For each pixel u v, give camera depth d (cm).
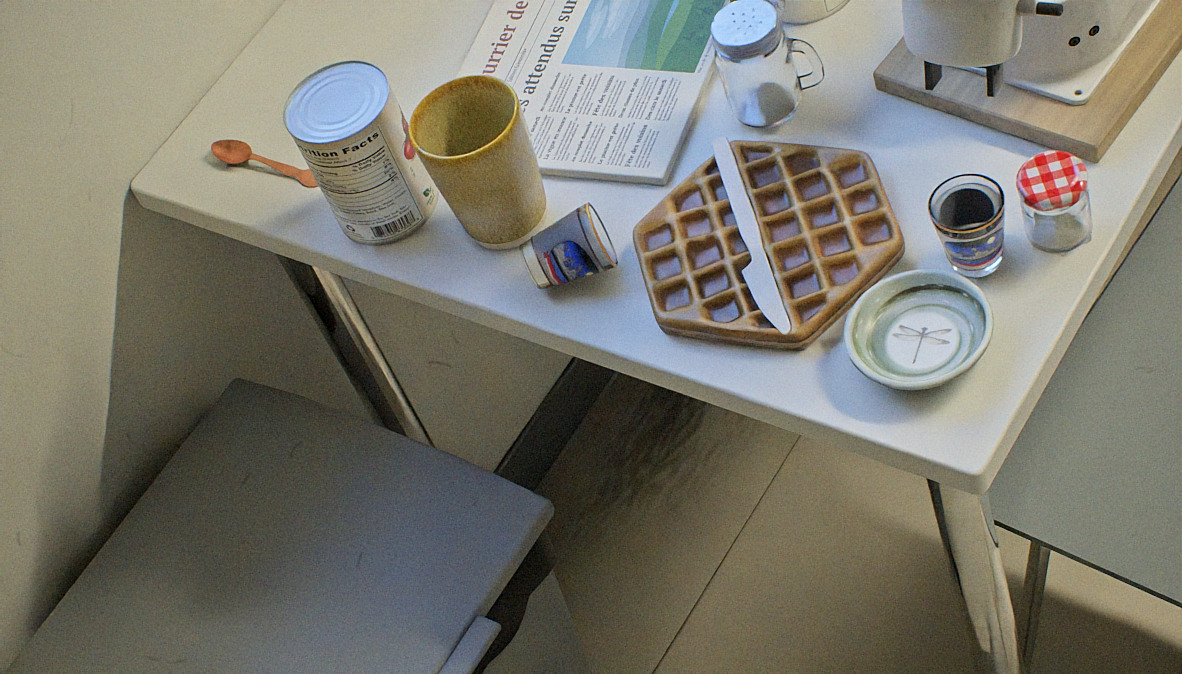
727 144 150.1
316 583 163.0
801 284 141.9
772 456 227.3
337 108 149.9
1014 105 145.8
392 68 168.1
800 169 148.3
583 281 148.8
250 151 165.7
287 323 190.0
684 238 146.6
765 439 228.9
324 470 169.7
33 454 168.2
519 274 150.9
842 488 222.4
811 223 144.9
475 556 161.8
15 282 161.4
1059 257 139.1
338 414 173.0
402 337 205.2
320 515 167.0
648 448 232.3
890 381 133.6
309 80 152.5
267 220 161.2
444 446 216.8
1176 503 158.3
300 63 171.5
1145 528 157.7
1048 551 167.3
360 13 173.3
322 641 159.5
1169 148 143.0
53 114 159.7
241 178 164.9
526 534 162.3
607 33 162.6
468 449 220.7
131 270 171.5
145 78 166.6
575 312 147.3
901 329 137.8
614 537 226.3
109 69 163.2
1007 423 132.3
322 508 167.4
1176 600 153.6
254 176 164.6
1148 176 141.3
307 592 162.7
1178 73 146.1
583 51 162.1
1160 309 169.0
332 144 147.9
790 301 140.4
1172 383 164.7
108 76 163.3
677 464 230.0
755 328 139.9
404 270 154.1
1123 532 157.9
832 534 219.3
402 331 204.9
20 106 156.8
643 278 145.5
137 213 170.2
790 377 138.9
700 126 155.1
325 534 165.7
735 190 147.3
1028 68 145.1
